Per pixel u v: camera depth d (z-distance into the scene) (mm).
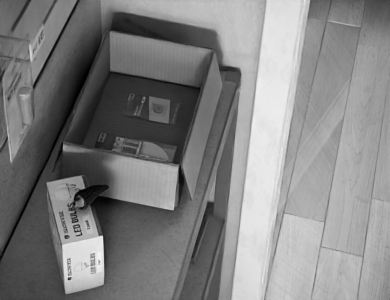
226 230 2295
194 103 1871
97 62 1796
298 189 2972
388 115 3215
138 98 1872
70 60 1802
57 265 1597
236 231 2288
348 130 3158
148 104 1861
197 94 1889
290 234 2849
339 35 3489
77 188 1555
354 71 3359
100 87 1855
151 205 1662
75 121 1701
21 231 1643
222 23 1897
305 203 2934
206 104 1771
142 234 1650
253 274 2350
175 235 1652
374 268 2779
